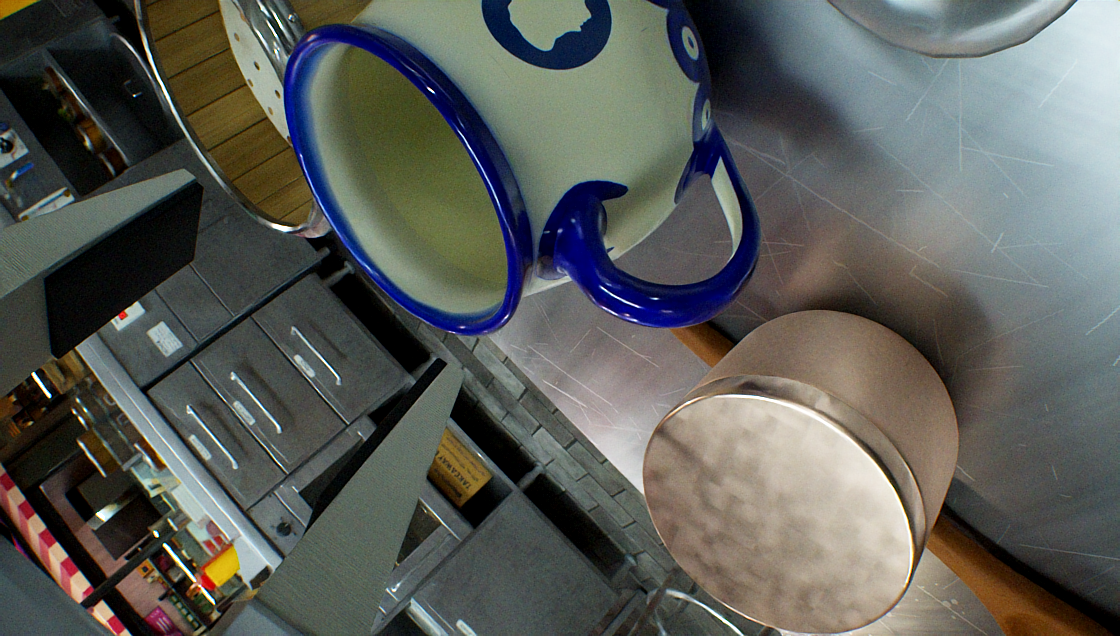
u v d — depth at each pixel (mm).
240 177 324
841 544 178
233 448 2152
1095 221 150
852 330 198
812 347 191
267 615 80
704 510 202
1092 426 179
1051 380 181
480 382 2451
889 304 204
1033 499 206
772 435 178
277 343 2327
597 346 316
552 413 2245
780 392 174
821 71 177
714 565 208
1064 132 144
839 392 175
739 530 197
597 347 316
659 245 255
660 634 1896
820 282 217
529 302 331
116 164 2427
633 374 310
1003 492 213
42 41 2467
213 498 2059
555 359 345
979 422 205
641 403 319
